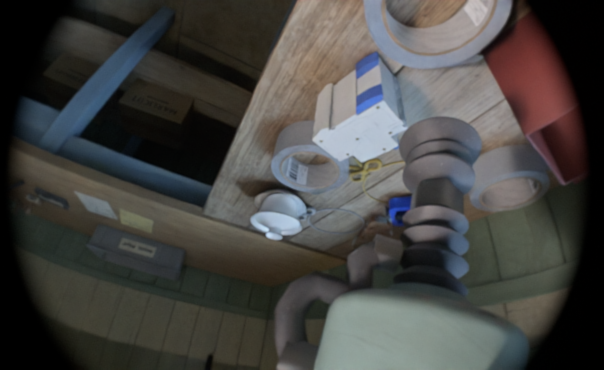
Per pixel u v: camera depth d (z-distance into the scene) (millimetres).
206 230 754
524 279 372
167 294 1130
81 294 968
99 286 1017
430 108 294
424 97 283
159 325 1064
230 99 1102
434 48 199
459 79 256
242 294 1294
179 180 731
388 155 374
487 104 275
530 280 362
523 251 395
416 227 58
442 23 213
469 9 188
